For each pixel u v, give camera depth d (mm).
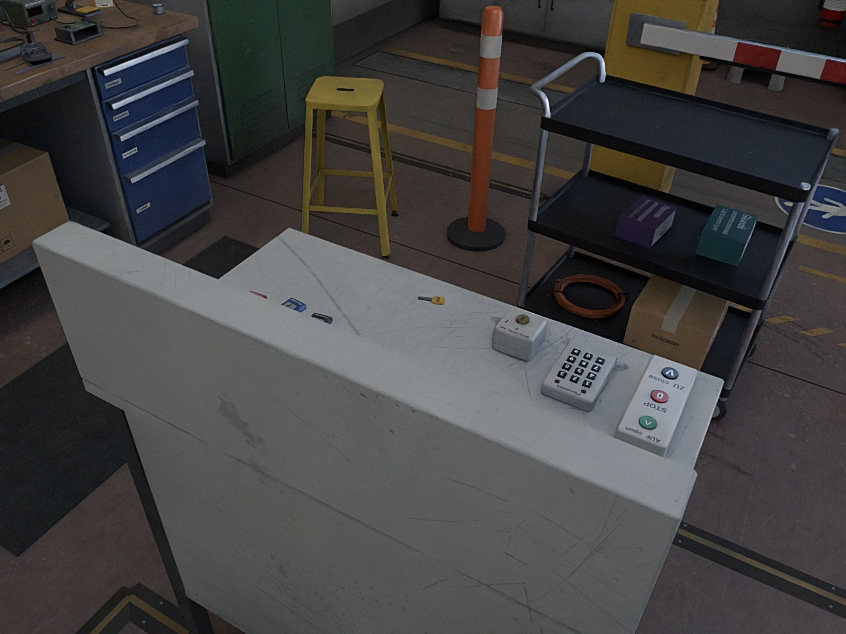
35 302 2790
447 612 1027
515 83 4672
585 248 2284
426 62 4931
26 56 2260
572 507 733
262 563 1258
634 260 2207
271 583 1287
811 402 2472
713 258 2236
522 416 765
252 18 3306
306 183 2919
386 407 797
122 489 2118
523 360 1223
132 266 957
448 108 4332
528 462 729
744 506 2127
